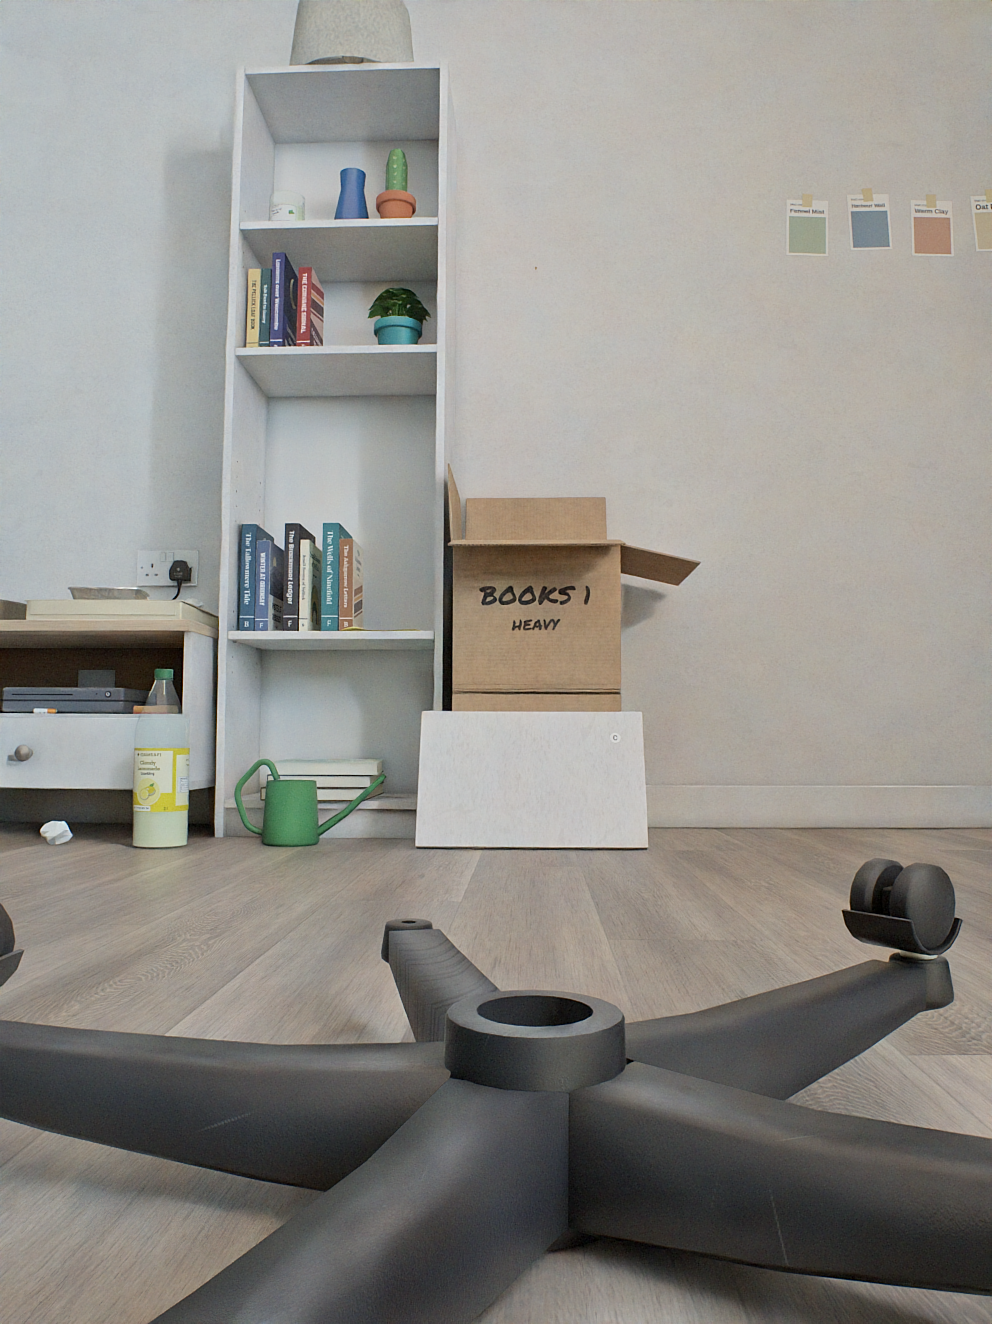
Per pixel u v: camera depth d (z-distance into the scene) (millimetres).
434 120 2339
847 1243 339
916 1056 651
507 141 2435
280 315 2173
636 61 2438
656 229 2406
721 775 2310
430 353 2112
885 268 2379
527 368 2393
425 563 2347
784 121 2413
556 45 2448
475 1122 377
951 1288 324
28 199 2472
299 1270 262
